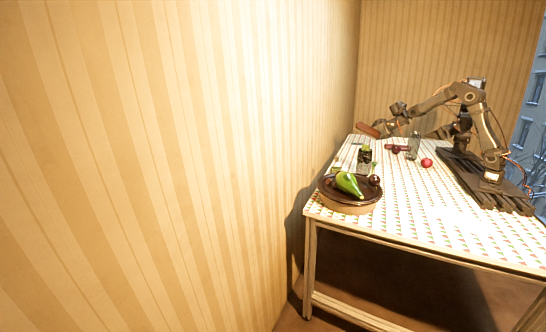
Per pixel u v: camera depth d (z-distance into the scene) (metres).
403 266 1.189
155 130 0.299
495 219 0.561
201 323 0.446
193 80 0.348
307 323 0.929
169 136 0.321
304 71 0.833
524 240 0.465
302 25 0.755
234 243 0.530
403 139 1.521
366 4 2.265
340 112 1.768
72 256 0.220
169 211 0.339
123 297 0.280
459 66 1.999
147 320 0.319
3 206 0.165
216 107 0.408
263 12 0.510
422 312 0.913
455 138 0.990
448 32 1.951
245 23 0.452
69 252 0.217
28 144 0.178
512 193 0.612
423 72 2.201
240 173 0.514
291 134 0.790
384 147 1.320
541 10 1.484
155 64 0.284
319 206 0.718
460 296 0.957
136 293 0.298
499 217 0.567
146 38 0.266
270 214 0.710
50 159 0.195
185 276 0.387
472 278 1.042
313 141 1.087
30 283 0.186
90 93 0.220
